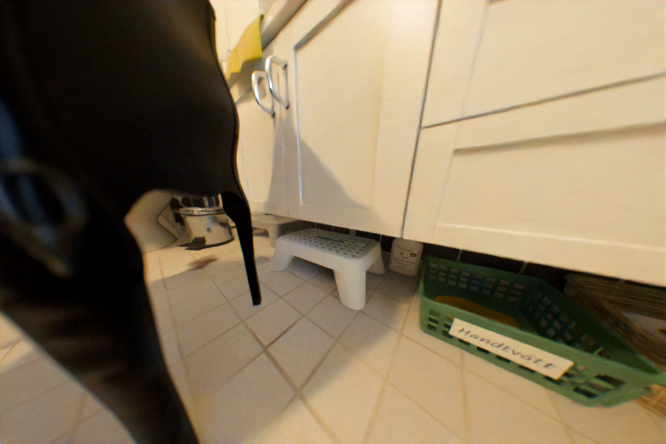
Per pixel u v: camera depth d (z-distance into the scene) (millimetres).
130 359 97
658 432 186
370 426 190
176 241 875
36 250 62
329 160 300
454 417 197
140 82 116
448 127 175
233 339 299
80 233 71
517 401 213
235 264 606
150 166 124
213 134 218
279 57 311
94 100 91
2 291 63
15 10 64
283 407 205
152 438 123
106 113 97
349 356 270
